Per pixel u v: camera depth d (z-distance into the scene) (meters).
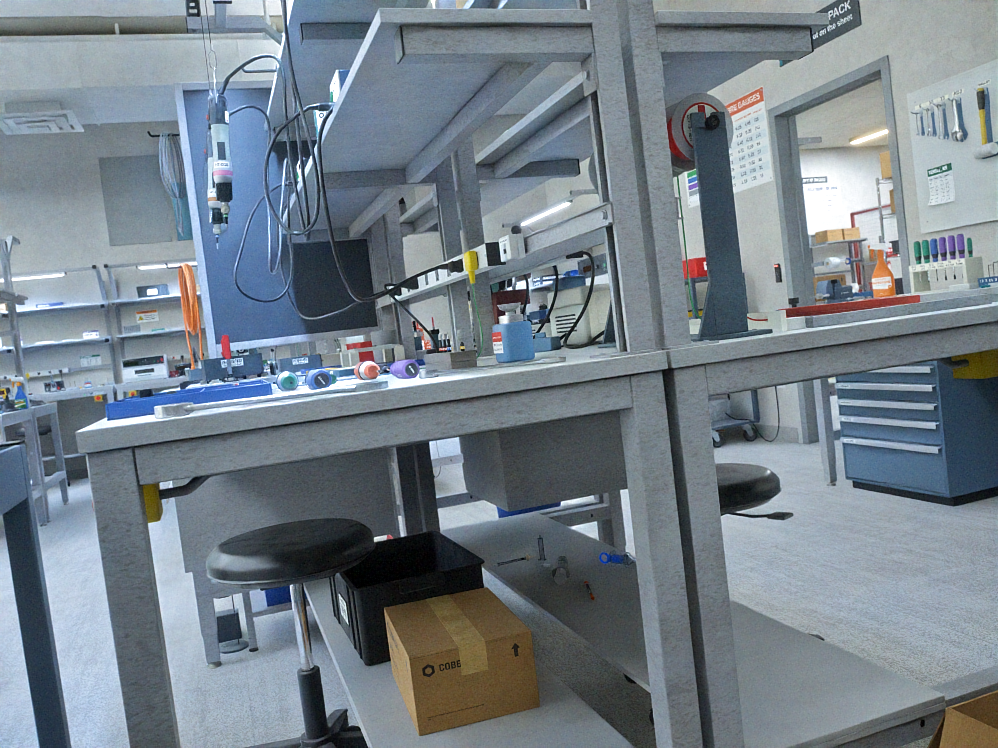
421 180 1.984
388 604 1.786
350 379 1.559
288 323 2.828
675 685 1.196
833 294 4.016
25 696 2.614
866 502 3.767
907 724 1.331
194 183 2.731
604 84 1.171
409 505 2.871
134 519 0.970
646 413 1.179
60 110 6.542
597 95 1.210
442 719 1.440
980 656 2.098
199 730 2.226
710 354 1.205
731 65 1.443
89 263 8.475
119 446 0.960
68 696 2.574
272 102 2.459
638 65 1.188
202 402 1.141
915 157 4.302
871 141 11.215
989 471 3.559
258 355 1.858
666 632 1.191
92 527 5.538
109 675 2.719
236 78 6.760
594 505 3.138
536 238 1.447
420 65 1.250
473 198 2.023
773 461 4.995
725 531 3.578
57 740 0.816
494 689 1.464
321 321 2.863
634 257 1.187
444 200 2.001
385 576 2.172
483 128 8.710
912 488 3.682
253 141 2.789
